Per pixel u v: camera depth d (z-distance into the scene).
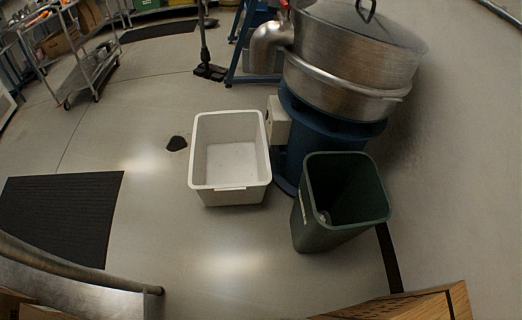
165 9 2.220
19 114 1.346
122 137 1.190
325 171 0.739
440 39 0.459
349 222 0.809
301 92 0.609
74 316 0.453
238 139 1.175
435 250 0.569
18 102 1.473
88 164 1.067
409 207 0.726
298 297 0.790
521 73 0.226
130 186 1.013
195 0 2.368
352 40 0.403
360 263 0.872
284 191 1.029
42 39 1.630
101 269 0.765
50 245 0.768
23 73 1.466
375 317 0.419
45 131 1.209
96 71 1.309
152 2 2.167
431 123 0.586
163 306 0.726
